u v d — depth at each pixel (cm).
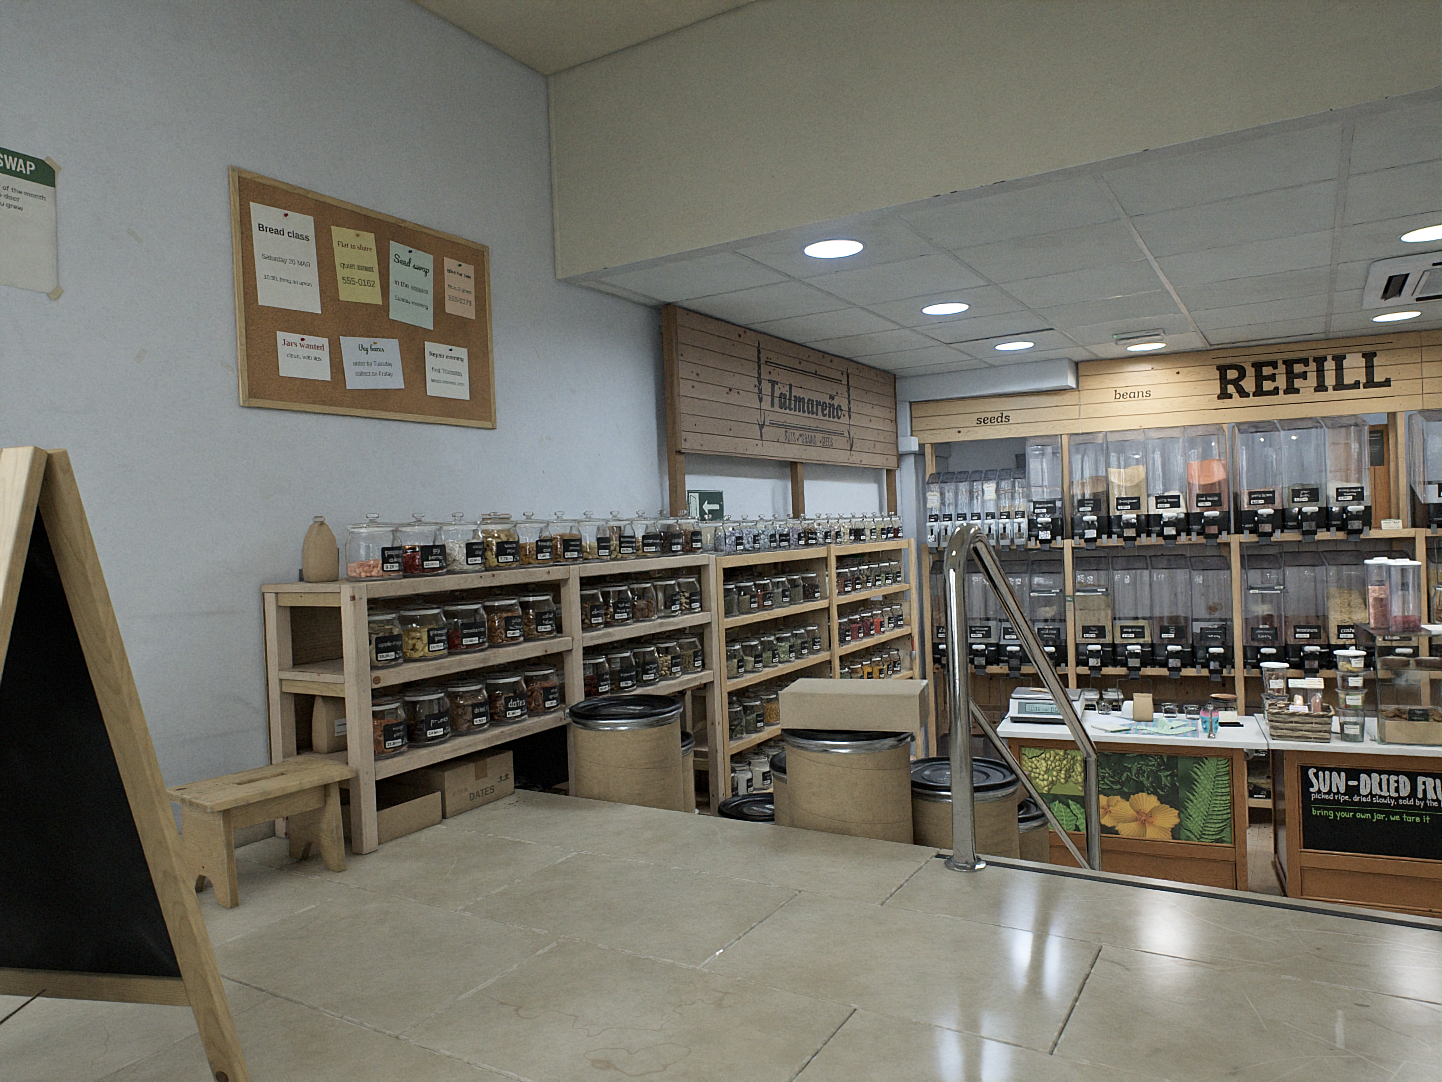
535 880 215.4
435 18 313.8
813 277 372.9
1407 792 402.5
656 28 327.7
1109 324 491.2
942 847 256.3
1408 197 304.4
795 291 394.9
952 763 212.7
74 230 219.6
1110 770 446.2
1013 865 212.4
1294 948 167.6
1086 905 189.5
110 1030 155.6
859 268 362.3
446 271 313.3
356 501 282.6
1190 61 249.1
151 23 235.7
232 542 249.8
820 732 249.8
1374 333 548.7
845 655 549.2
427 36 310.7
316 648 268.9
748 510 479.9
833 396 541.2
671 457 408.1
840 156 299.9
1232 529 651.1
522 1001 159.7
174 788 216.4
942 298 418.1
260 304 257.2
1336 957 163.6
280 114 265.0
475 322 323.9
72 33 220.4
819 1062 138.1
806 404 511.6
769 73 311.7
